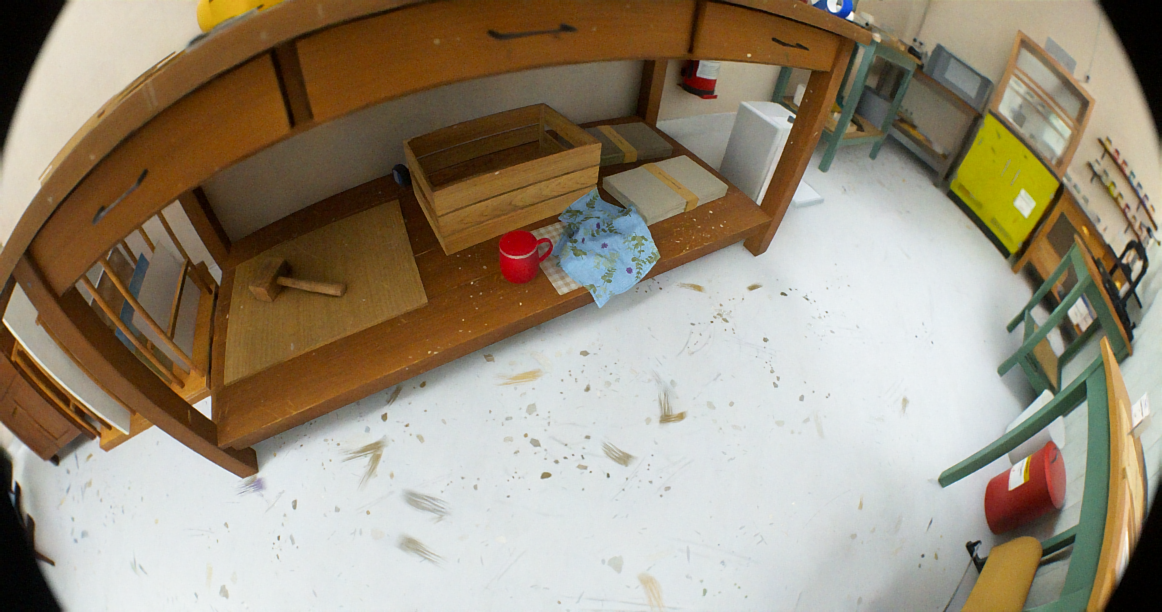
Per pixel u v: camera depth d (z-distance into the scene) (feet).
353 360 2.495
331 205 3.558
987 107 5.312
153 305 2.170
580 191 3.532
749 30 1.834
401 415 2.882
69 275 0.541
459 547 2.310
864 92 6.817
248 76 0.839
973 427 2.946
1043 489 1.446
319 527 2.198
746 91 5.957
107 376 0.920
